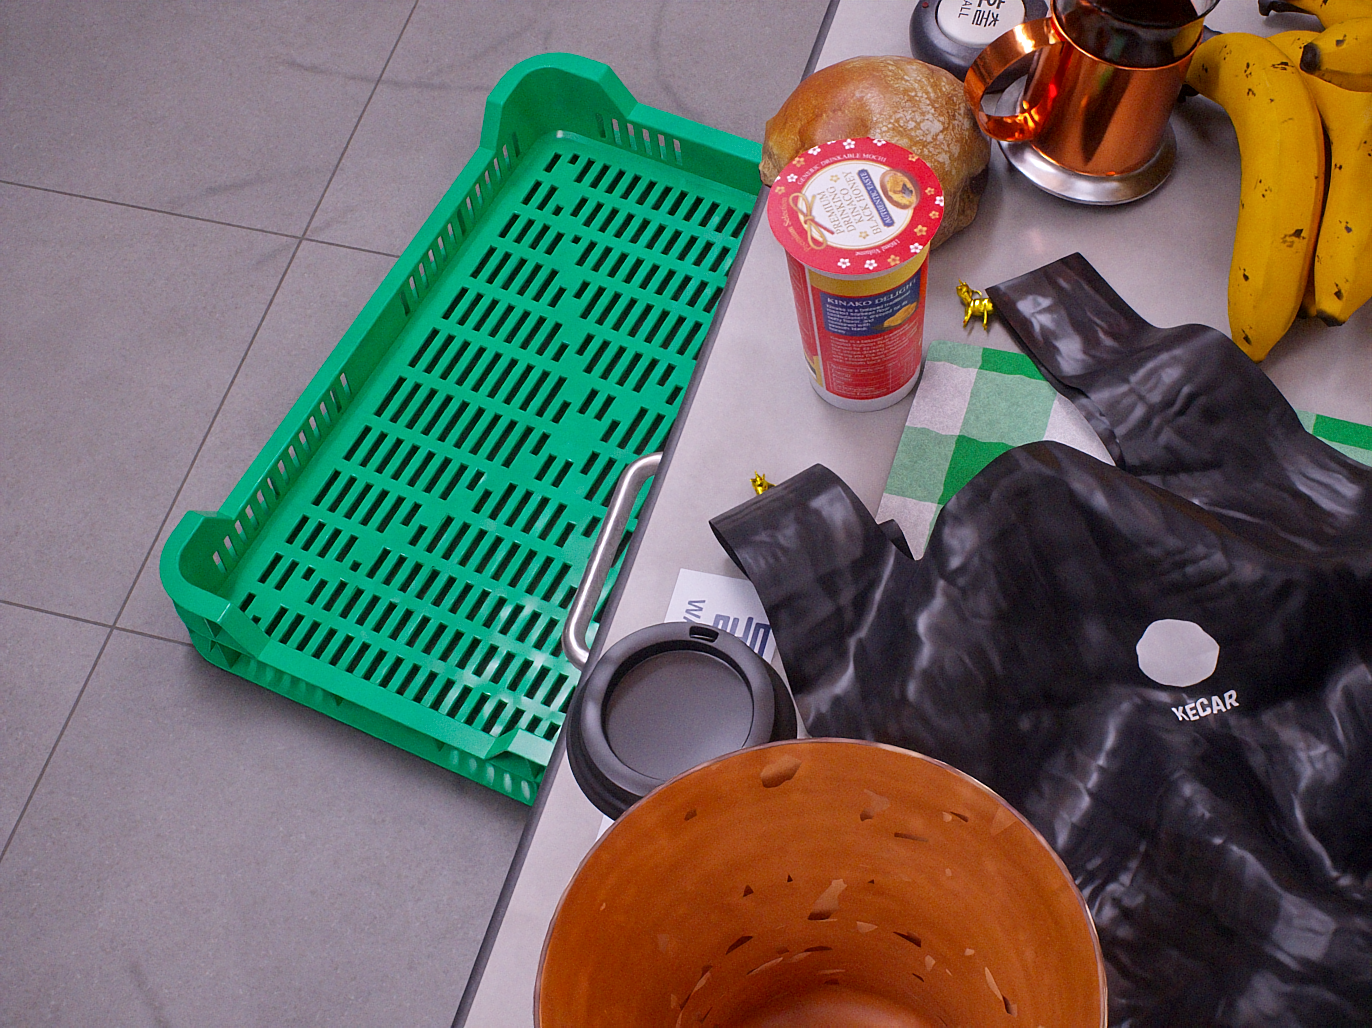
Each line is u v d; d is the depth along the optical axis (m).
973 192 1.115
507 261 2.114
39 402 2.074
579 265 2.105
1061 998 0.786
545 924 0.954
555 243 2.120
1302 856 0.932
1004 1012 0.815
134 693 1.913
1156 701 0.974
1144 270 1.100
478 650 1.894
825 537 0.989
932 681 0.940
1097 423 1.038
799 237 0.986
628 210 2.118
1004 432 1.055
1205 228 1.110
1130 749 0.955
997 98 1.162
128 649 1.935
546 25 2.260
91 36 2.302
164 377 2.078
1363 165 1.037
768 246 1.125
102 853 1.840
